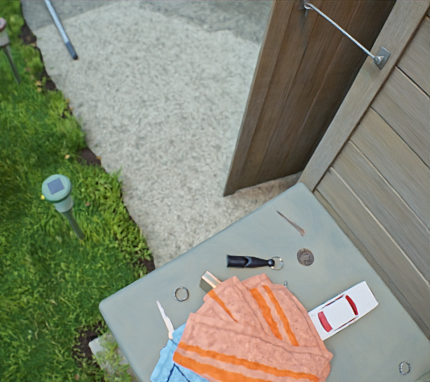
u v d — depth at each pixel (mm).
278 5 701
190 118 1627
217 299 470
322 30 827
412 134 682
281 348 437
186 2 2086
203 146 1557
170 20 1978
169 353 455
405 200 774
